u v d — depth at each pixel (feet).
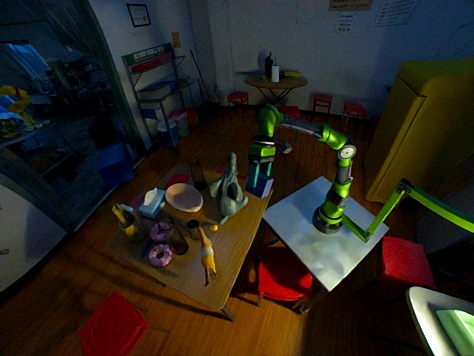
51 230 5.158
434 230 4.107
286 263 3.429
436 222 4.149
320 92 10.153
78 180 8.429
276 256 3.555
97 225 6.254
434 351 1.629
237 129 10.448
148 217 3.292
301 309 3.744
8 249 4.269
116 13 5.593
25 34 14.296
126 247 2.890
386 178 5.234
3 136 7.093
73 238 5.842
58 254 5.359
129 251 2.834
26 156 8.240
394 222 5.354
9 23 14.027
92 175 8.604
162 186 3.920
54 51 14.399
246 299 4.313
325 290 2.533
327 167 7.597
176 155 9.079
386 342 3.237
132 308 2.954
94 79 15.189
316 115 11.179
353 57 8.167
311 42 8.473
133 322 2.740
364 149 8.360
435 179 4.484
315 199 3.720
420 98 3.522
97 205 7.007
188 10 9.017
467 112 3.343
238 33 9.377
